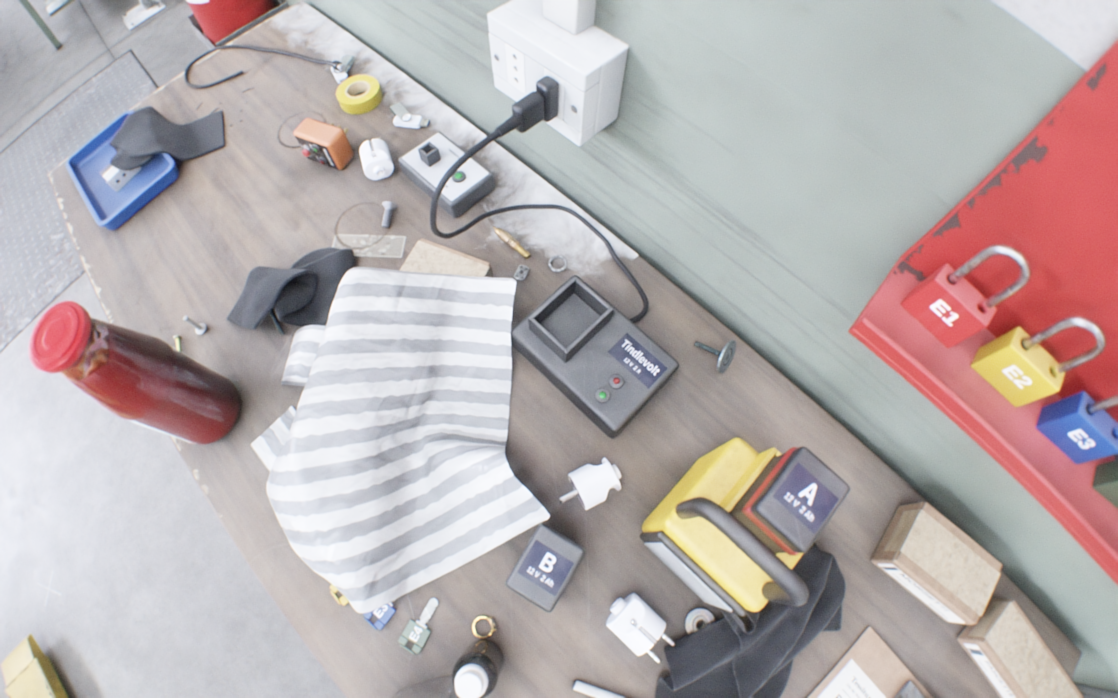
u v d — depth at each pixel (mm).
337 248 590
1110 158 187
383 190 635
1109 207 201
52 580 1191
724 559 361
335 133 609
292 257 594
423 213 620
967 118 243
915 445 458
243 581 1232
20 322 1541
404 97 706
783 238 420
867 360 438
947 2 211
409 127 680
